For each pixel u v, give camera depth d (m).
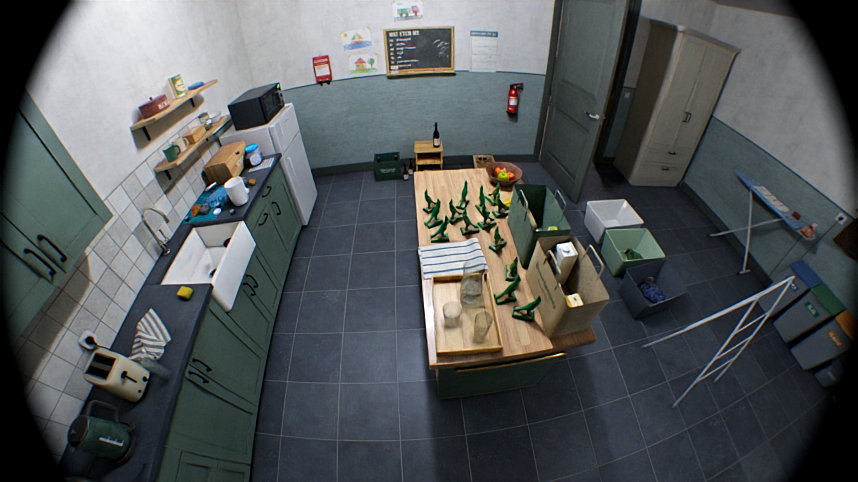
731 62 2.024
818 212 1.439
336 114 3.060
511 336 1.104
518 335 1.105
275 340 2.008
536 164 3.691
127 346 0.955
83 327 0.796
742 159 2.276
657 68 2.445
